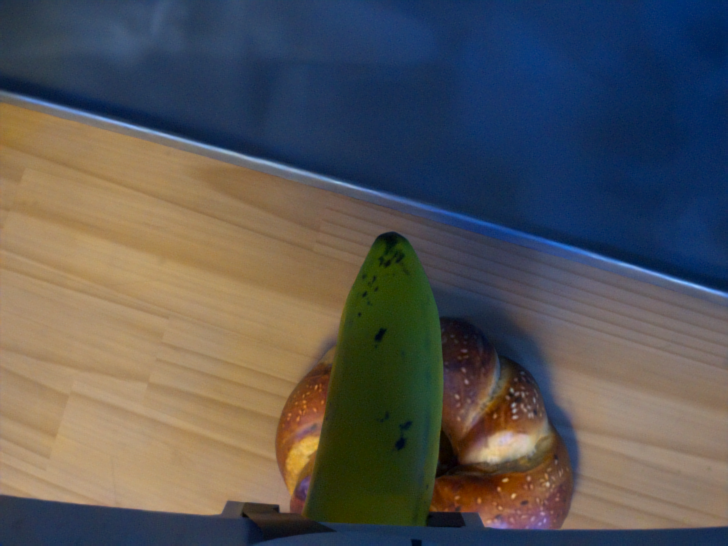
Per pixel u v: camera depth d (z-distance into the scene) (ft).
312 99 1.443
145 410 1.364
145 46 1.507
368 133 1.418
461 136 1.398
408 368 0.809
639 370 1.289
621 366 1.294
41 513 0.674
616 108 1.379
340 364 0.827
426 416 0.812
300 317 1.370
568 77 1.401
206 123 1.456
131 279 1.418
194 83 1.477
